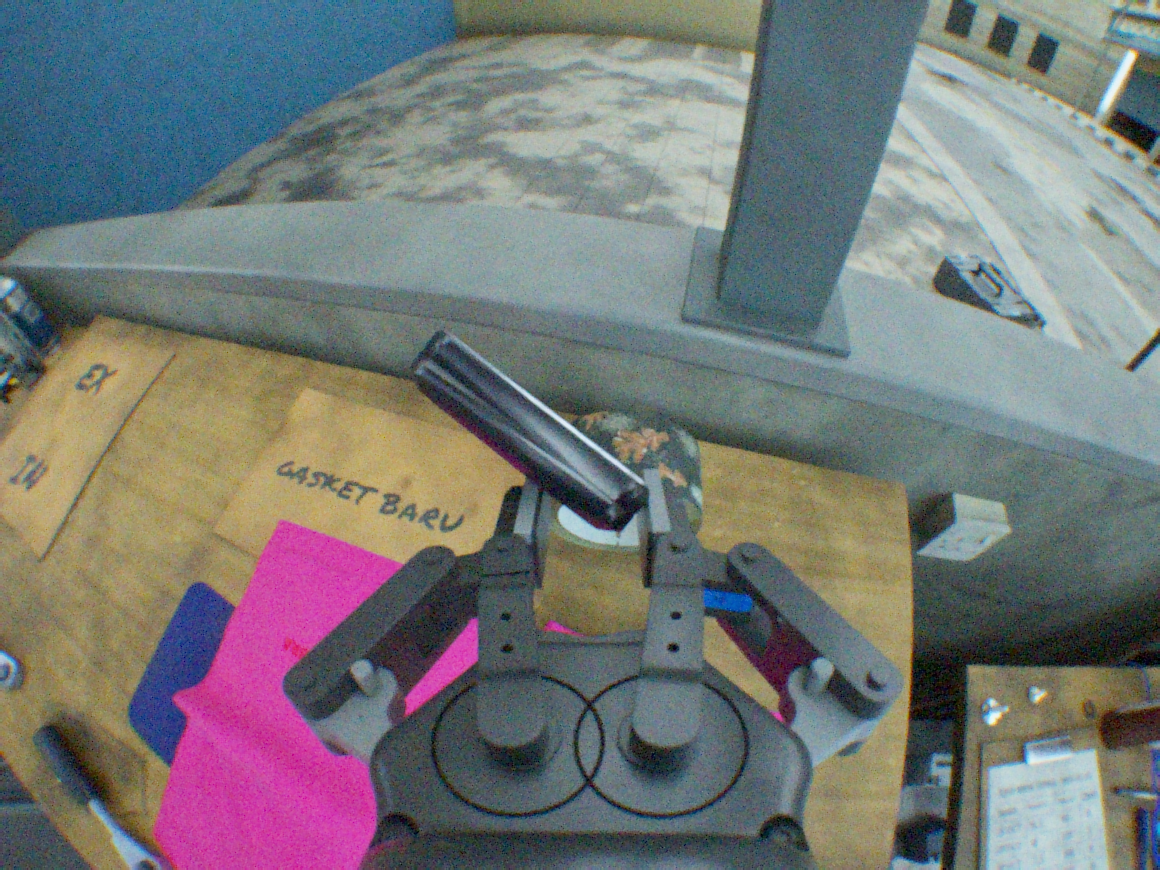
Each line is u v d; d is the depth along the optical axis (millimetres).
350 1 3507
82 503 370
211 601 321
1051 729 337
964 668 413
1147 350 730
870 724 77
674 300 388
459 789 65
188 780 225
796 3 188
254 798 229
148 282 510
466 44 5324
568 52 4596
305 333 511
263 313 501
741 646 117
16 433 425
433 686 298
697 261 408
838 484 396
